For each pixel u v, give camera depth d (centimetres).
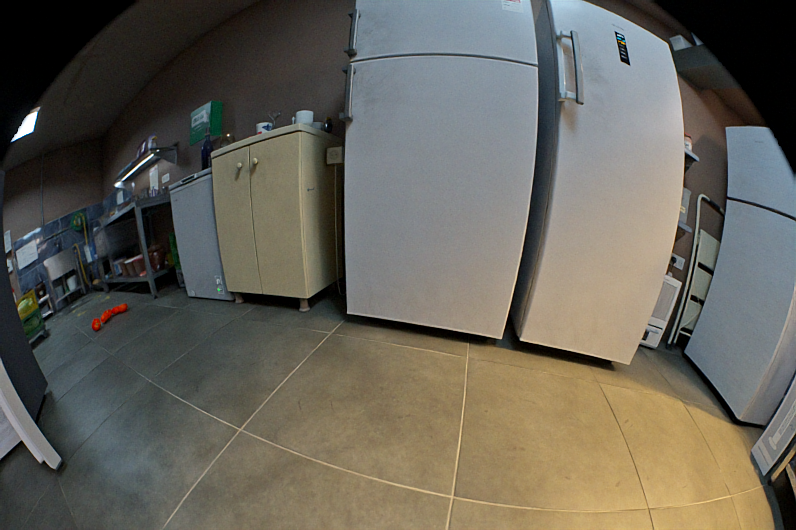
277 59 95.2
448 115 63.7
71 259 166.1
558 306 89.9
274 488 51.6
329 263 137.7
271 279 123.6
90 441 46.0
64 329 116.2
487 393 83.5
